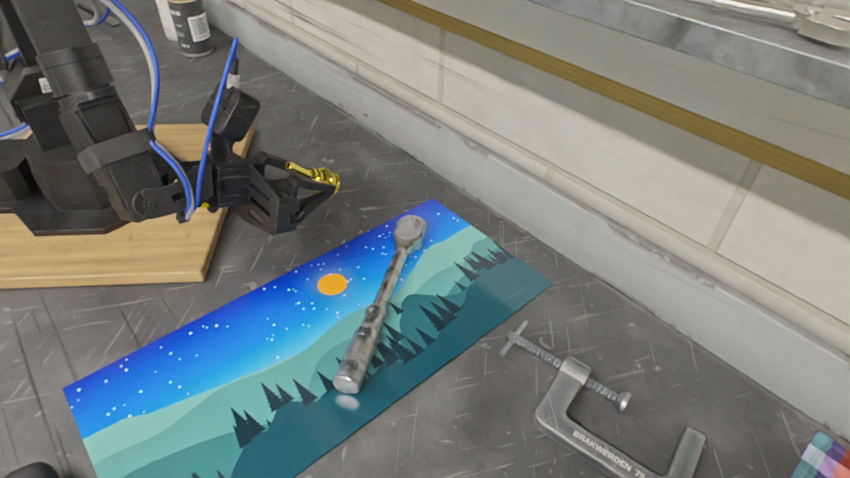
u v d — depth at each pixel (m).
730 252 0.501
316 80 0.952
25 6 0.406
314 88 0.971
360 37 0.816
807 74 0.271
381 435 0.470
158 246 0.624
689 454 0.448
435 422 0.481
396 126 0.818
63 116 0.458
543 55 0.542
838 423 0.474
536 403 0.499
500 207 0.710
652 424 0.485
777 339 0.486
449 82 0.704
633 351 0.548
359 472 0.444
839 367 0.453
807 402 0.489
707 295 0.523
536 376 0.522
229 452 0.451
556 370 0.528
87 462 0.443
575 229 0.622
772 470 0.454
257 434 0.464
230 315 0.566
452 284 0.611
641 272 0.574
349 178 0.773
